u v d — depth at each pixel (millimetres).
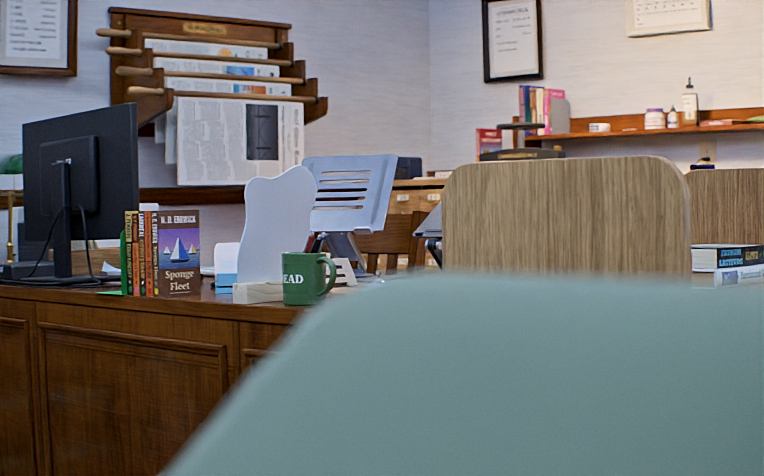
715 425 314
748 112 4129
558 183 1728
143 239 2481
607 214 1669
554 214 1735
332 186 2872
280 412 427
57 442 2779
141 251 2488
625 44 4542
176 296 2470
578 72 4708
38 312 2812
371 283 490
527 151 4378
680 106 4382
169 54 4146
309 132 4784
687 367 338
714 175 2301
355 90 4957
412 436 376
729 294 372
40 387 2800
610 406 341
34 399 2851
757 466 295
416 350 414
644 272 1629
